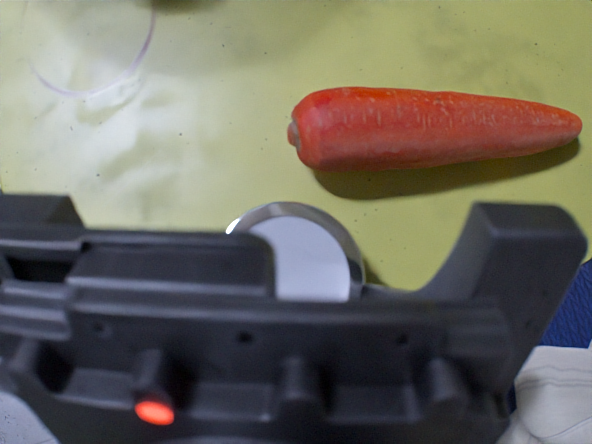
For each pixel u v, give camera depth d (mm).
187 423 57
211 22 225
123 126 216
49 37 224
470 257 74
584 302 201
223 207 211
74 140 215
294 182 212
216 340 53
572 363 178
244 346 54
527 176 214
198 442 59
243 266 59
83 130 216
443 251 208
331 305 52
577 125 196
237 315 50
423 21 226
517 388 188
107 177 212
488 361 55
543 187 213
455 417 54
